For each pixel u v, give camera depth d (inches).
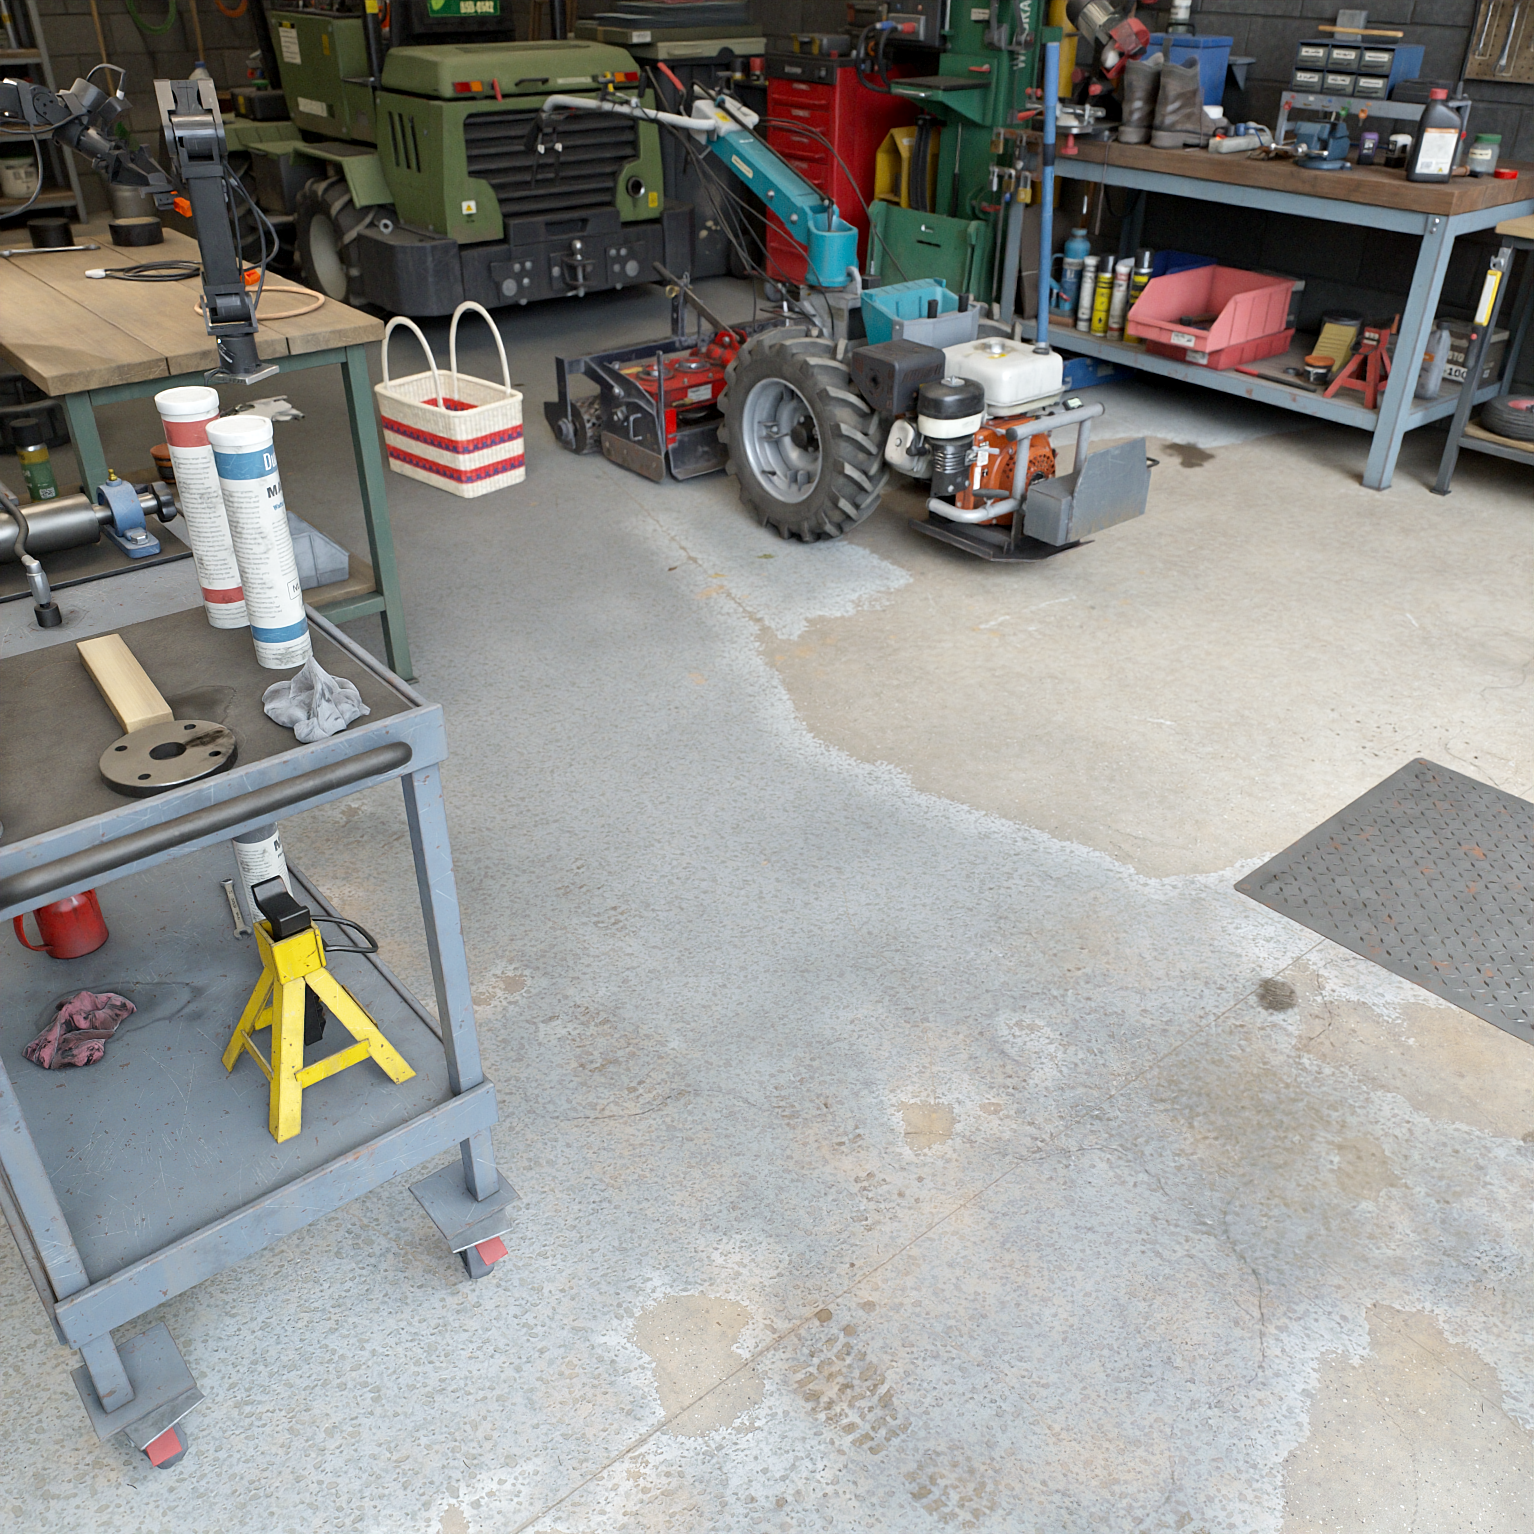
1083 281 190.67
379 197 208.42
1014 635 129.65
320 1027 61.94
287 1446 60.05
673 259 224.43
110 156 96.17
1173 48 181.68
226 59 315.32
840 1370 63.45
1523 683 122.36
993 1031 83.08
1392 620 133.30
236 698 52.85
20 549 58.48
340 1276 67.60
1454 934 91.49
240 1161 58.61
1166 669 123.99
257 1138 59.73
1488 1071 80.58
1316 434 182.41
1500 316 174.67
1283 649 127.68
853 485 138.59
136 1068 63.29
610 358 168.94
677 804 104.17
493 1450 59.99
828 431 136.08
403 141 209.18
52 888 40.94
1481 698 119.88
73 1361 63.48
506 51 199.07
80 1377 56.97
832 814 103.21
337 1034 65.35
